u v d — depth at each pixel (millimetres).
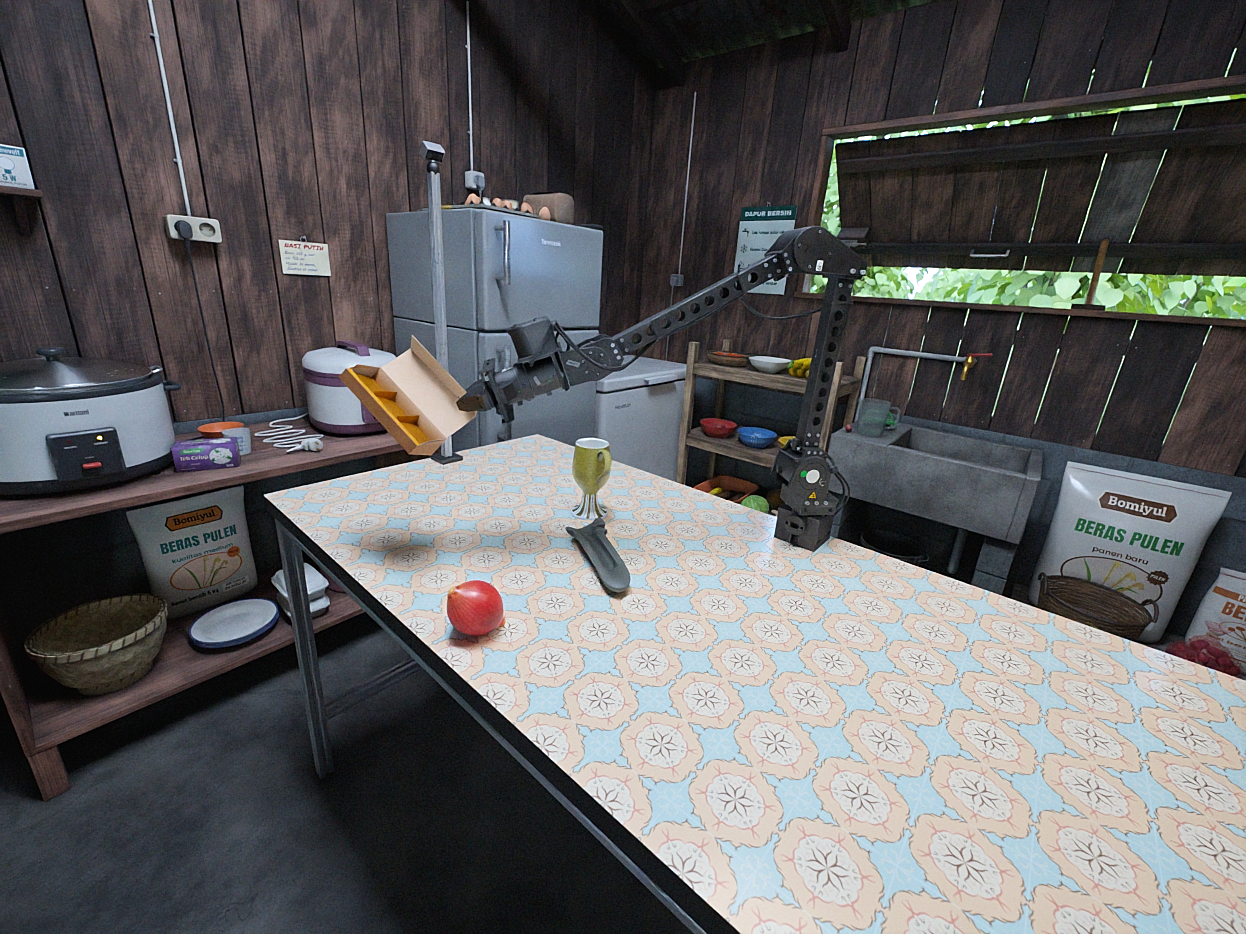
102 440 1154
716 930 407
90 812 1195
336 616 1677
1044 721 610
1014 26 1894
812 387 924
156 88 1390
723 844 451
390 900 1066
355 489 1122
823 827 471
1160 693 668
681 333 3065
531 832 1215
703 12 2412
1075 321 1951
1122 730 604
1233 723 626
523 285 1713
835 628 757
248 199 1598
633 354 3291
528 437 1570
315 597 1644
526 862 1152
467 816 1241
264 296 1692
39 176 1272
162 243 1473
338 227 1811
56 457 1104
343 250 1841
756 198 2622
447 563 859
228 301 1621
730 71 2576
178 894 1053
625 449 2488
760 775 518
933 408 2309
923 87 2100
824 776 521
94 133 1324
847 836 464
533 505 1101
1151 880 445
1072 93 1834
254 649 1511
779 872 432
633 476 1306
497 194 2263
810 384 931
